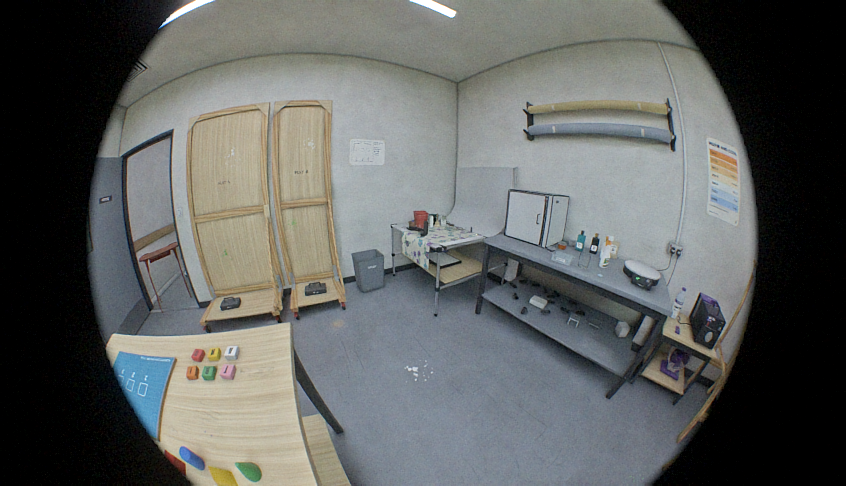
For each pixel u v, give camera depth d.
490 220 2.224
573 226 1.520
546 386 0.947
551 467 0.401
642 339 0.879
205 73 0.722
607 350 0.859
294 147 1.604
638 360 0.553
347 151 1.963
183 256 1.134
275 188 1.595
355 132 1.944
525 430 0.682
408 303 1.996
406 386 1.064
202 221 1.198
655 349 0.565
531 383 1.001
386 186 2.317
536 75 1.426
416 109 2.226
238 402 0.215
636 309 0.634
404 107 2.140
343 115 1.815
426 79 2.158
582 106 1.087
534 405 0.832
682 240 0.610
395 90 2.012
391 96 2.014
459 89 2.401
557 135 1.471
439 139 2.518
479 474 0.480
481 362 1.247
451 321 1.723
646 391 0.513
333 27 1.034
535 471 0.414
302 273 1.964
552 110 1.350
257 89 1.213
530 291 1.737
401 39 1.384
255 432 0.170
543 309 1.444
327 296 1.769
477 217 2.394
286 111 1.439
